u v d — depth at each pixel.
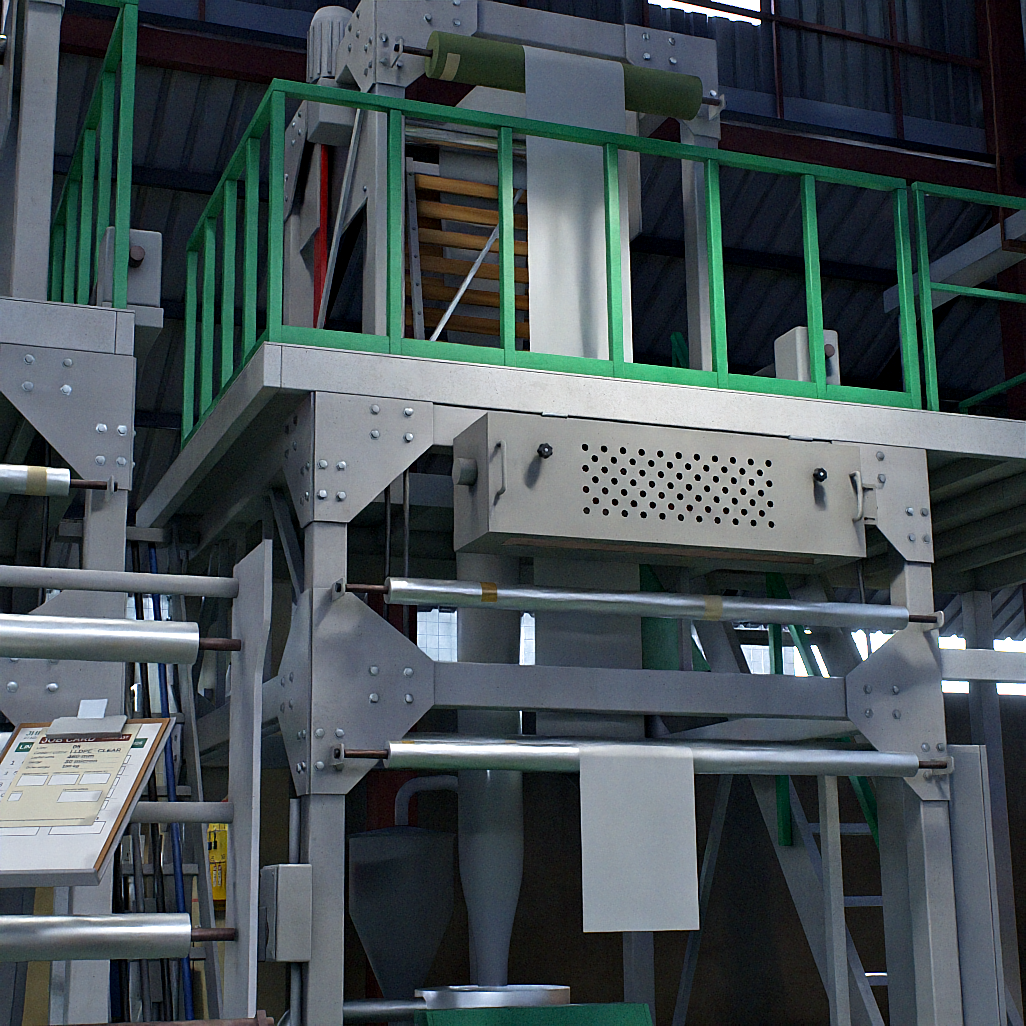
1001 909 6.269
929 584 4.415
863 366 11.809
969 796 4.436
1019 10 10.816
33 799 2.291
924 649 4.357
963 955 4.329
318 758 3.735
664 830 3.886
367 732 3.787
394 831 5.188
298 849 3.716
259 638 2.547
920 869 4.250
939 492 5.146
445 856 5.236
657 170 10.084
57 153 9.221
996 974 4.357
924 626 4.358
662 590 4.529
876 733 4.254
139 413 10.915
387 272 4.090
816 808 13.907
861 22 10.645
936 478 5.110
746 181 10.267
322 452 3.890
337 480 3.888
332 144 5.006
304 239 5.257
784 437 4.366
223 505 4.833
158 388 10.810
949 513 5.496
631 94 4.611
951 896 4.240
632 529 3.869
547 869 12.970
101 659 2.557
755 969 13.408
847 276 10.913
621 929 3.797
